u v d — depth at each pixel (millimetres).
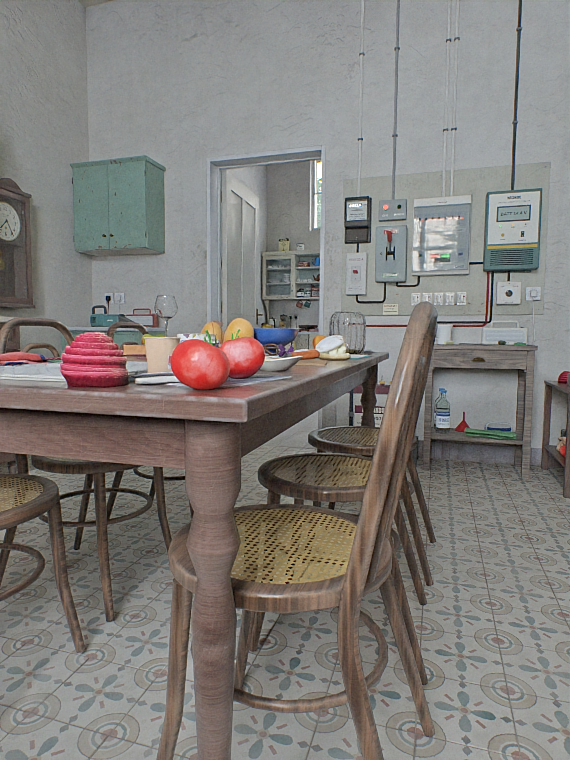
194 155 3816
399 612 1021
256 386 690
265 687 1197
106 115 4015
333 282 3573
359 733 712
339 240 3538
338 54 3444
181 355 613
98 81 4013
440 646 1360
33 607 1540
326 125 3504
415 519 1676
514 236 3092
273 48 3574
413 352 667
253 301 4741
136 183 3678
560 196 3111
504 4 3123
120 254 4019
